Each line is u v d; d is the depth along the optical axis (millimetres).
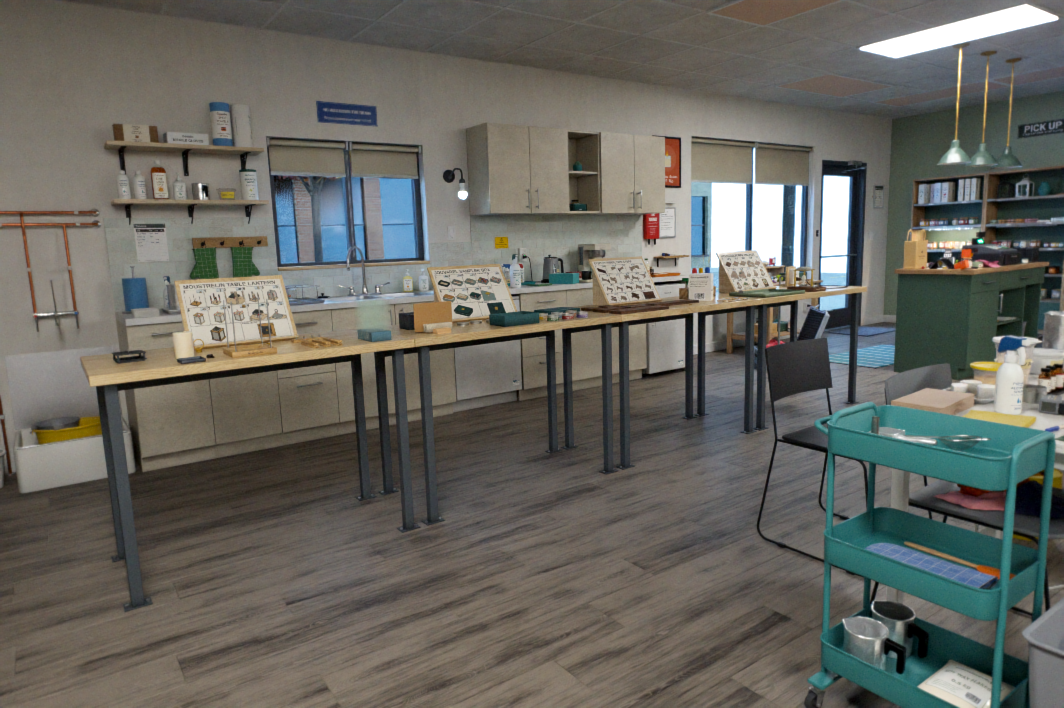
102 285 4337
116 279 4369
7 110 3981
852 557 1706
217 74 4584
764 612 2323
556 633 2241
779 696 1897
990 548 1723
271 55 4764
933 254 9093
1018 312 6361
